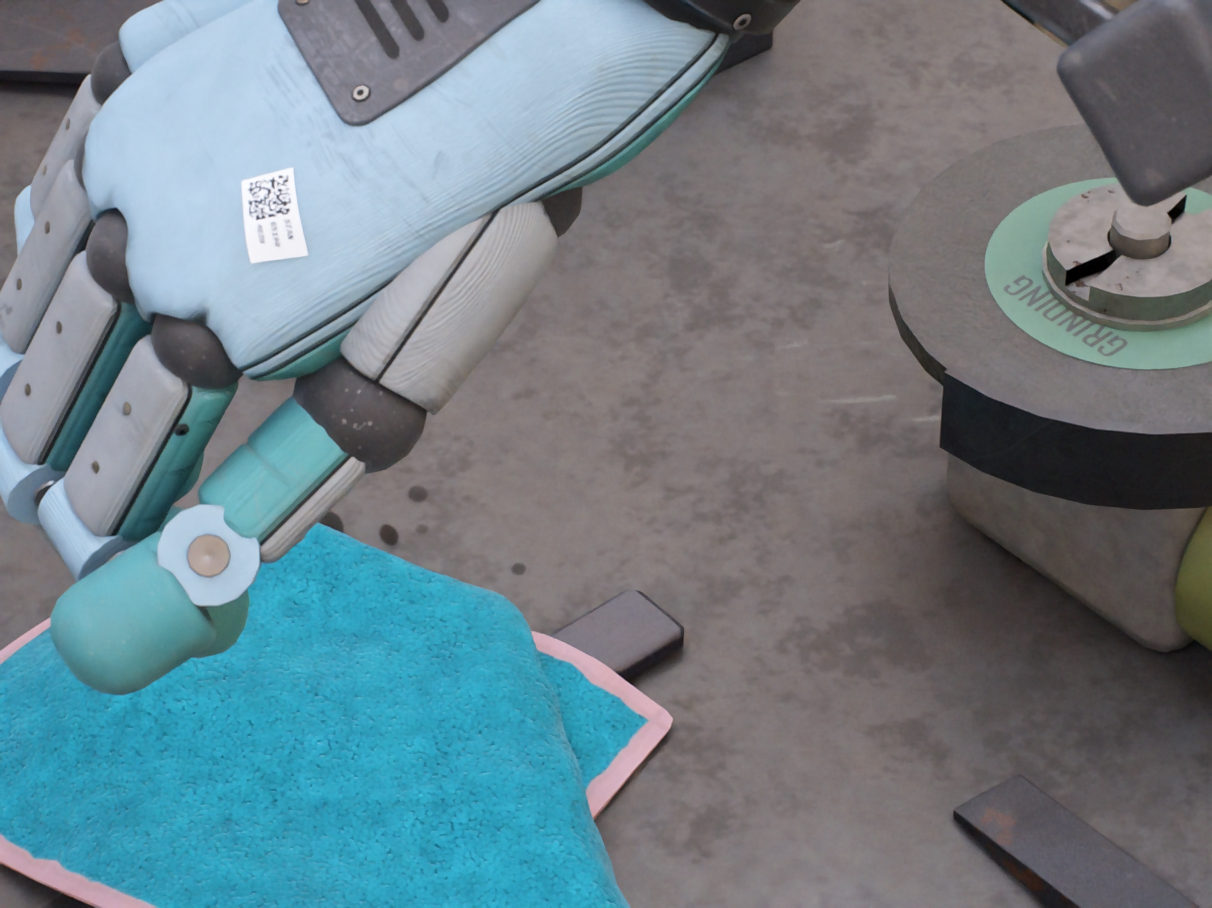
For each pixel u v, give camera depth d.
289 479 0.540
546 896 0.724
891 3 0.991
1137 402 0.737
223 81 0.542
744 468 0.843
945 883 0.742
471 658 0.765
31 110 0.958
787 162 0.935
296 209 0.527
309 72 0.537
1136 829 0.753
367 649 0.769
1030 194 0.792
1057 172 0.798
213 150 0.537
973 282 0.769
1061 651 0.794
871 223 0.915
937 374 0.751
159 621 0.537
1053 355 0.749
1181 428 0.721
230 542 0.540
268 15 0.546
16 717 0.771
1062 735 0.775
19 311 0.573
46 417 0.559
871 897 0.740
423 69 0.528
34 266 0.568
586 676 0.777
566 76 0.526
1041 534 0.797
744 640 0.799
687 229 0.914
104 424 0.547
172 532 0.539
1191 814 0.756
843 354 0.875
